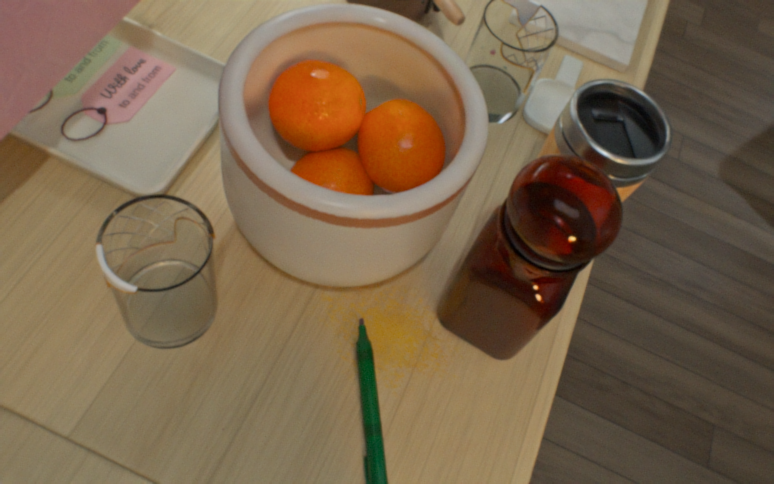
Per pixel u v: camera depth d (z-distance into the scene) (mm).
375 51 558
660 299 1764
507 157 697
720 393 1662
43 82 483
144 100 633
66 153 575
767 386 1699
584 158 500
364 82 590
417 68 553
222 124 453
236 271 575
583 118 523
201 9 713
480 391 566
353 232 452
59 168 589
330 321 570
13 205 564
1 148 588
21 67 454
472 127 488
